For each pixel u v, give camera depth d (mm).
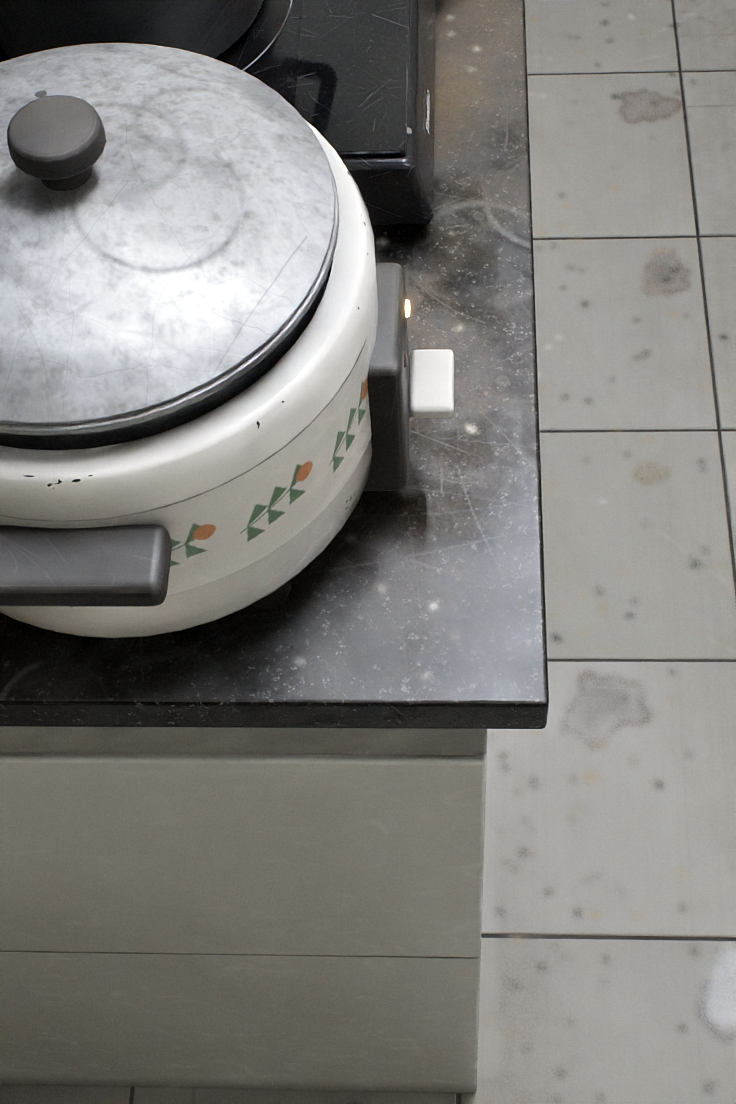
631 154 2095
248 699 800
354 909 1051
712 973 1516
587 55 2200
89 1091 1488
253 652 814
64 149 661
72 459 671
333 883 1011
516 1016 1504
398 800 896
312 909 1054
